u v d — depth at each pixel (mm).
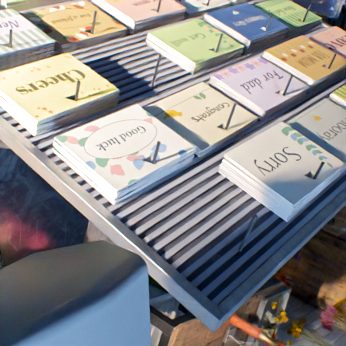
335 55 516
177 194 352
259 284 312
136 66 470
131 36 508
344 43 602
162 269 300
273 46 572
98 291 117
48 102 372
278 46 537
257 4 627
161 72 473
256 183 362
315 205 381
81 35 468
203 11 583
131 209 332
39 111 362
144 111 394
